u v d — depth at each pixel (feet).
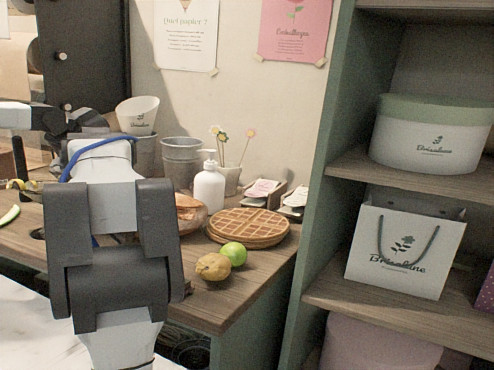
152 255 1.042
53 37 3.657
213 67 4.043
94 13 3.943
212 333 2.233
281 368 3.081
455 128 2.197
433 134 2.225
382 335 3.145
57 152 2.903
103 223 1.143
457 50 2.976
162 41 4.188
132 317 1.108
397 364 2.865
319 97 3.699
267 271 2.715
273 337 3.262
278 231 3.062
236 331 2.513
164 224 1.061
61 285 0.970
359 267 2.917
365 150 2.764
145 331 1.115
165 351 3.276
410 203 2.900
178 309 2.291
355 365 2.987
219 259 2.476
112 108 4.487
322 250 2.927
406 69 3.165
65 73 3.866
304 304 2.939
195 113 4.339
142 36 4.286
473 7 1.797
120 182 1.110
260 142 4.124
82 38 3.912
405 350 3.003
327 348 3.240
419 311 2.671
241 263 2.692
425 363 2.890
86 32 3.930
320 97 3.696
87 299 0.991
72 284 0.980
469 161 2.321
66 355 2.230
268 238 2.962
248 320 2.641
